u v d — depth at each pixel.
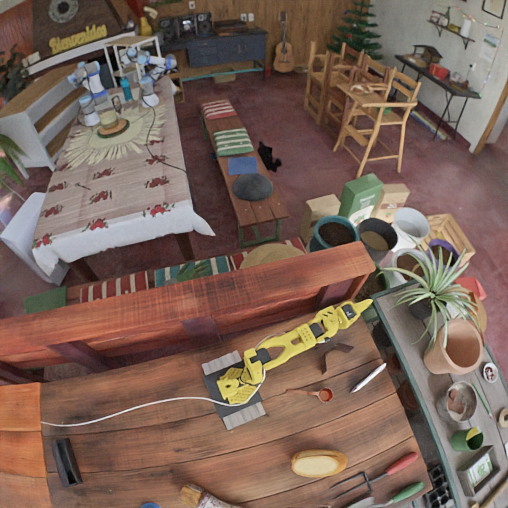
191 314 0.796
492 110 2.338
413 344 0.828
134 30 2.796
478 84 2.384
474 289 1.763
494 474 0.489
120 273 1.940
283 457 0.683
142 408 0.768
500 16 1.575
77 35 2.582
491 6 1.604
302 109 3.317
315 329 0.616
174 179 1.361
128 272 1.944
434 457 0.797
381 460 0.651
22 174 2.809
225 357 0.829
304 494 0.614
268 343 0.606
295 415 0.755
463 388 0.699
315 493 0.613
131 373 0.833
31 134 2.190
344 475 0.638
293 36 3.890
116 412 0.755
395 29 3.301
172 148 1.529
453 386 0.724
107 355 1.048
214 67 4.056
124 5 2.854
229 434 0.727
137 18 3.076
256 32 3.280
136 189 1.333
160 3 2.864
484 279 1.812
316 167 2.589
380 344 1.061
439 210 2.253
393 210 2.036
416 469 0.616
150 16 3.114
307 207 1.839
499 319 1.603
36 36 2.411
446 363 0.647
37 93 2.155
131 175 1.403
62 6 2.258
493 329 1.565
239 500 0.610
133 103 1.969
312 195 2.359
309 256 0.905
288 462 0.674
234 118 2.317
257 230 1.980
